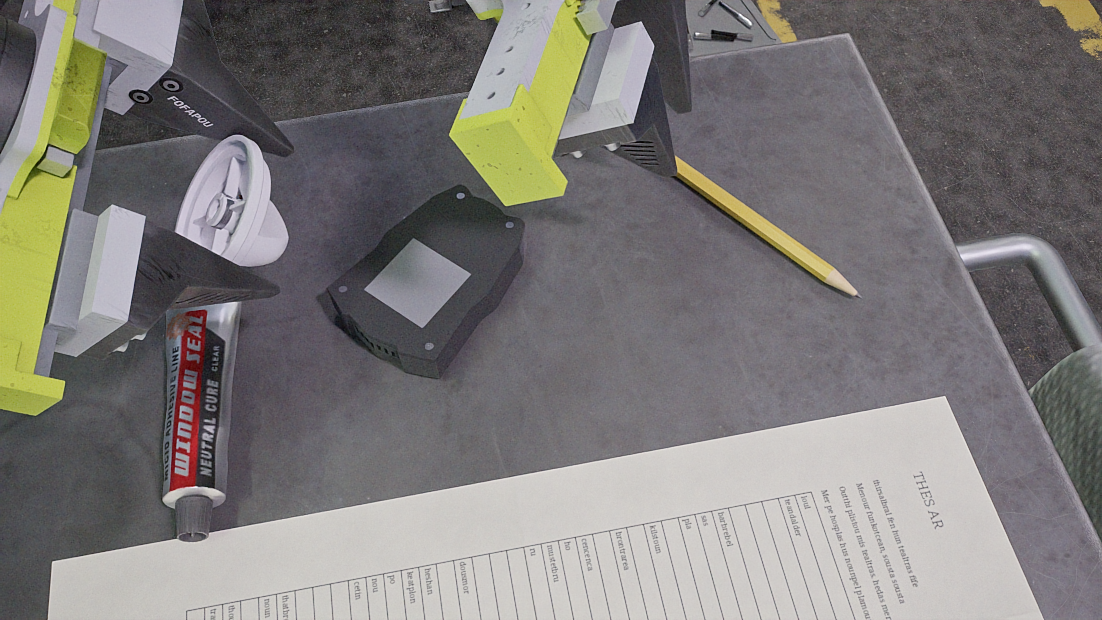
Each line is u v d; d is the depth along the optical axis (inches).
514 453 15.21
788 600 13.83
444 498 14.76
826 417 15.39
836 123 18.55
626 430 15.36
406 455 15.24
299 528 14.57
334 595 14.04
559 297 16.68
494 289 16.00
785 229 17.30
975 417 15.32
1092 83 63.37
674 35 14.25
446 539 14.43
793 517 14.46
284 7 69.14
